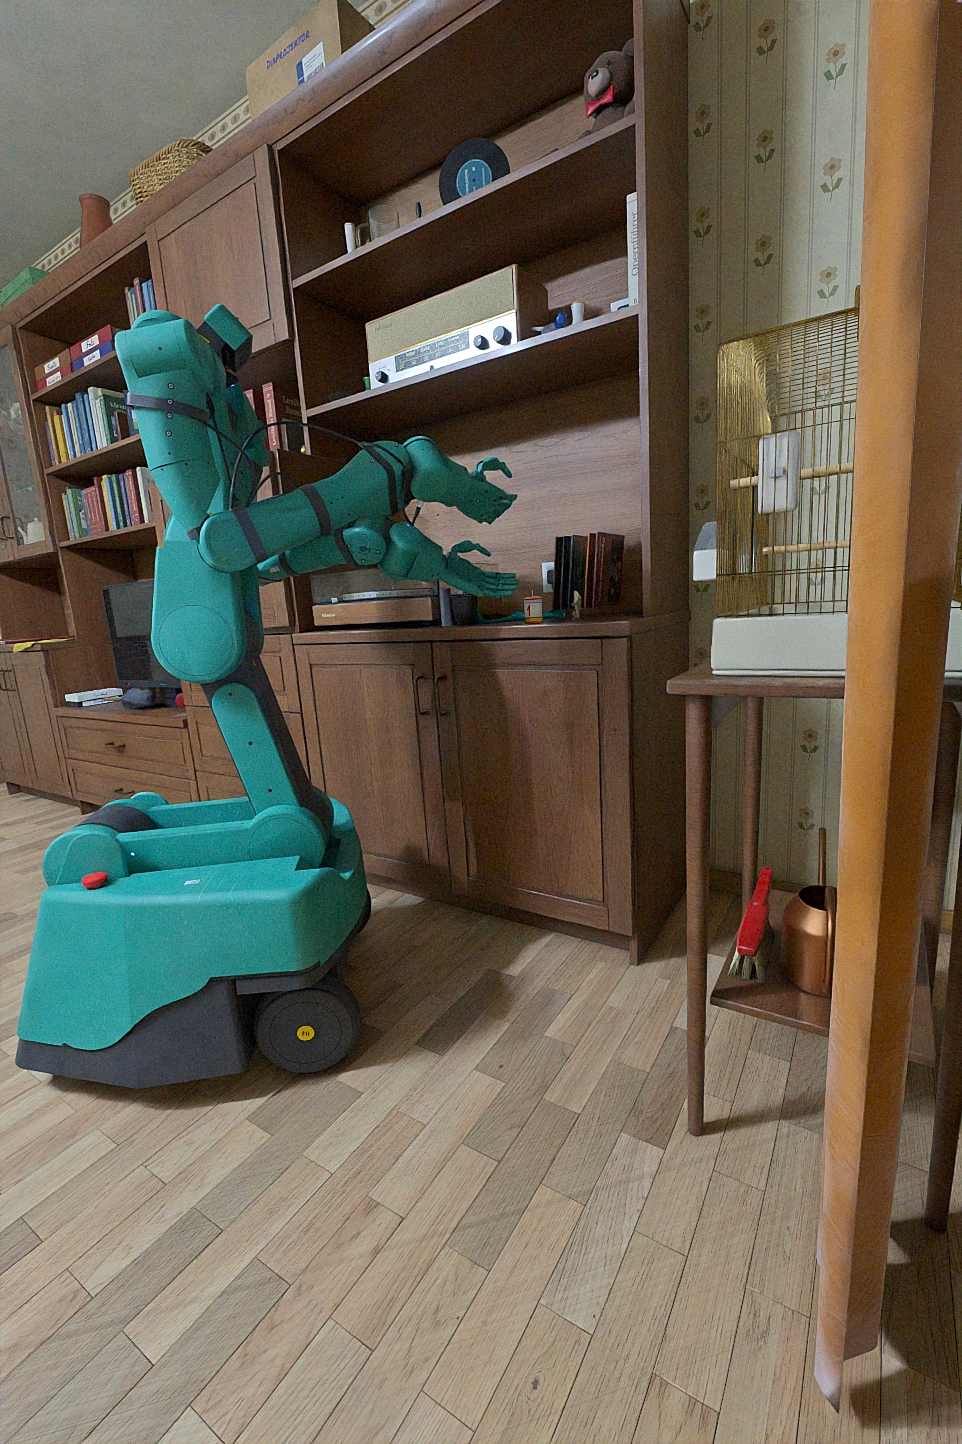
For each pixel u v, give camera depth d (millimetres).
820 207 1297
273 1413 650
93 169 2319
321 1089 1096
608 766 1310
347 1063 1155
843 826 509
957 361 451
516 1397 651
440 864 1629
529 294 1467
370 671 1623
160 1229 858
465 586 1298
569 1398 647
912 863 533
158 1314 751
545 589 1788
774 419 1423
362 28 1513
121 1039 1049
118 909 1046
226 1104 1075
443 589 1528
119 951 1045
